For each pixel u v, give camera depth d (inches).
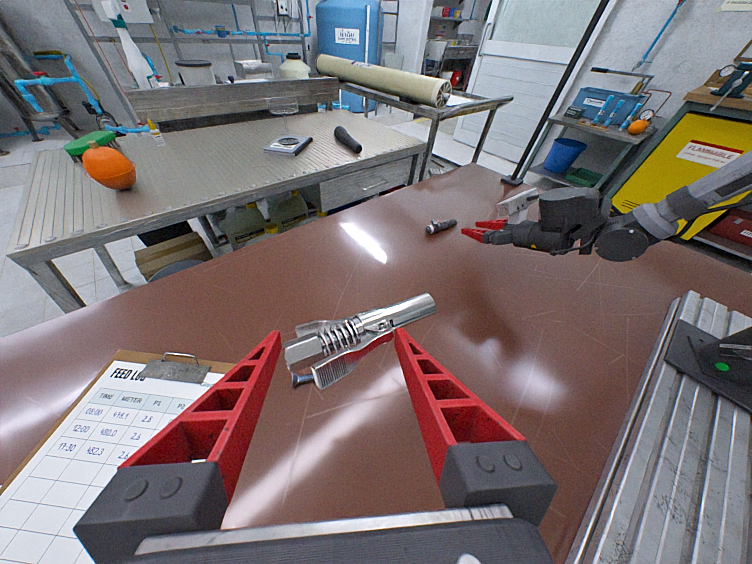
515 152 113.66
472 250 24.48
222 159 30.75
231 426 3.07
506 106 109.19
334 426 13.35
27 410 13.20
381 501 11.34
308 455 12.41
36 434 12.49
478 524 2.16
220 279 20.29
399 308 6.52
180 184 25.88
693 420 12.93
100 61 90.81
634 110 71.81
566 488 11.98
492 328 18.19
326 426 13.33
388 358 16.19
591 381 15.75
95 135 29.65
